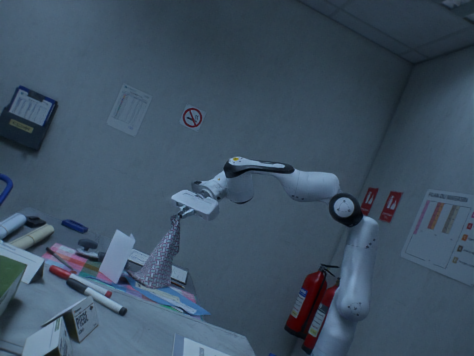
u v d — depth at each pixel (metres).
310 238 3.294
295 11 3.158
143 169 3.032
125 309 0.858
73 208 2.962
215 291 3.185
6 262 0.704
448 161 2.512
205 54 3.059
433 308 2.163
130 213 3.035
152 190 3.053
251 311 3.246
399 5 2.663
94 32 2.913
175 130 3.055
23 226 1.616
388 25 2.950
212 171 3.122
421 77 3.180
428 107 2.934
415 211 2.610
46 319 0.712
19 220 1.528
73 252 1.563
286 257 3.269
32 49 2.849
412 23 2.798
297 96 3.202
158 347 0.791
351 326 1.593
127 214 3.032
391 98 3.342
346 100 3.275
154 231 3.074
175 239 1.629
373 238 1.557
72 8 2.878
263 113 3.164
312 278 3.079
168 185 3.071
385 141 3.294
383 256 2.727
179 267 2.047
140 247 3.063
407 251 2.523
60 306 0.782
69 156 2.935
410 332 2.243
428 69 3.134
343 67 3.254
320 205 3.292
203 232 3.139
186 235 3.118
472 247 2.083
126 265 1.611
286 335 3.310
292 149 3.222
